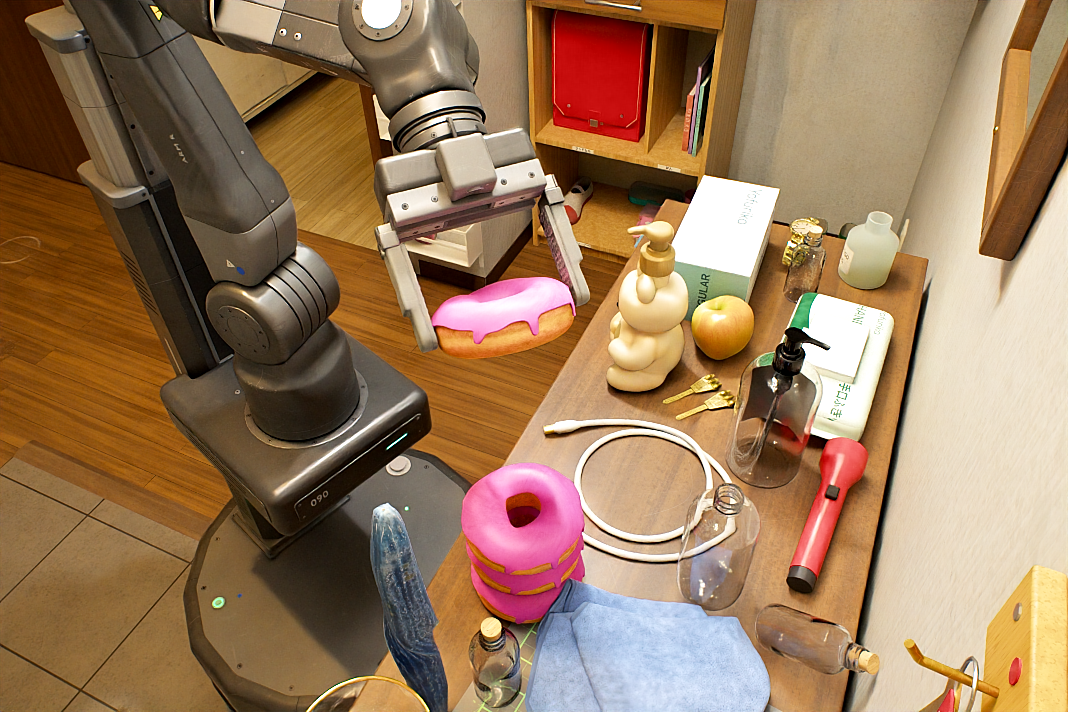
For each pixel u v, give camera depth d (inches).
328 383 40.48
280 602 54.98
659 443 33.75
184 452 77.32
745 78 88.45
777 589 28.84
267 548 57.71
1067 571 11.96
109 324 90.89
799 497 31.64
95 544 70.18
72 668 62.22
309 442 41.67
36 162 112.96
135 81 30.71
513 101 85.38
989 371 21.46
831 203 93.54
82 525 71.62
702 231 38.64
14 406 82.19
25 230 104.50
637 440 33.89
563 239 22.76
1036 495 14.46
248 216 33.80
